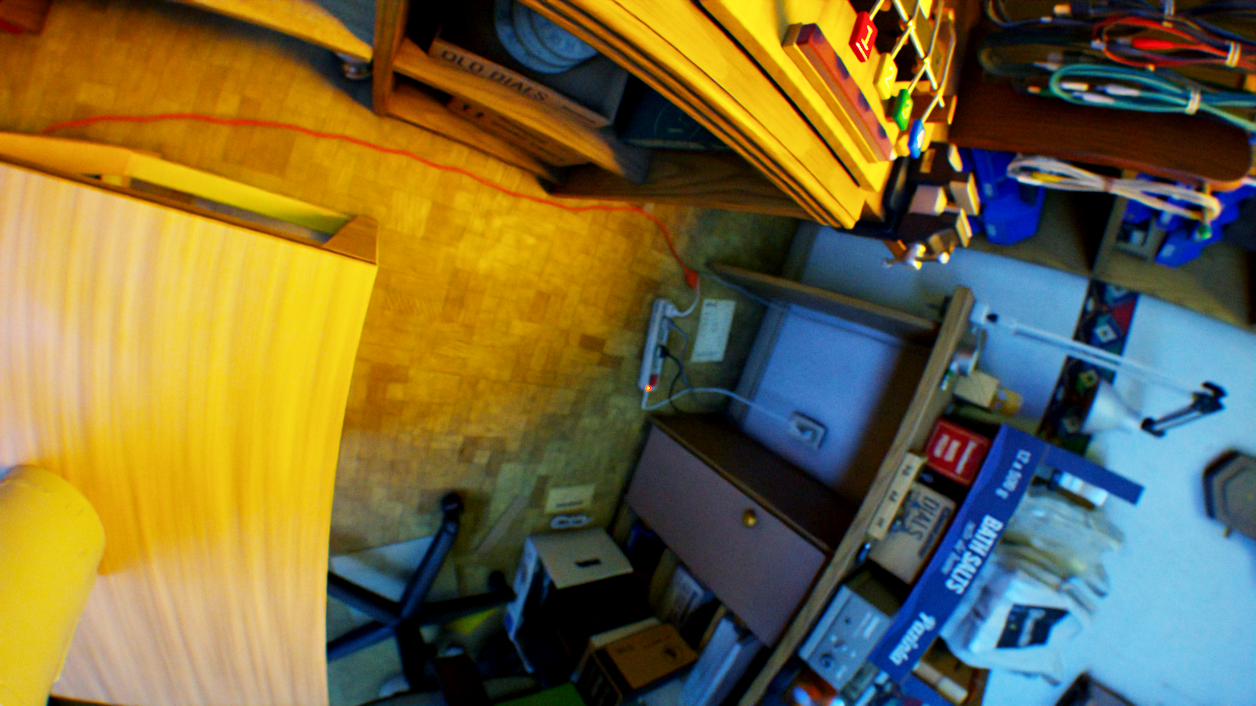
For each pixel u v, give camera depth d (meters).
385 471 0.800
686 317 1.195
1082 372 0.709
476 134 0.634
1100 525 0.557
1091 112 0.317
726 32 0.195
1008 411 0.686
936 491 0.702
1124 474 0.601
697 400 1.346
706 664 0.927
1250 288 0.393
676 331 1.189
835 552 0.753
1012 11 0.415
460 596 1.033
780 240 1.340
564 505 1.152
